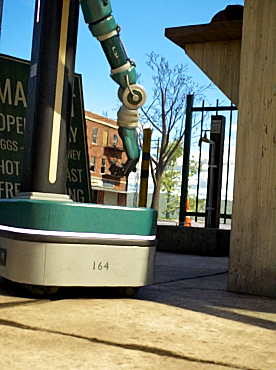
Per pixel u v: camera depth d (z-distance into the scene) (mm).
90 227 1423
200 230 3681
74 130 2610
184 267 2597
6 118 2383
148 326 1140
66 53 1539
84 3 1430
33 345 915
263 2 1826
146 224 1504
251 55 1830
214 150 4255
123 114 1537
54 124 1518
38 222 1388
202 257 3393
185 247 3720
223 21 2150
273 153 1768
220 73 2098
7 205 1510
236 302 1571
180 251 3736
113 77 1506
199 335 1085
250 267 1771
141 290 1689
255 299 1660
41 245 1382
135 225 1483
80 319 1165
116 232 1457
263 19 1821
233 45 2084
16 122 2411
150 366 835
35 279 1378
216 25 2012
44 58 1523
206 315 1320
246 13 1850
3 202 1547
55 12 1528
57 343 940
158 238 3817
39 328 1056
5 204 1528
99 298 1472
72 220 1402
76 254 1403
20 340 944
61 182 1525
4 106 2392
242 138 1820
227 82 2082
